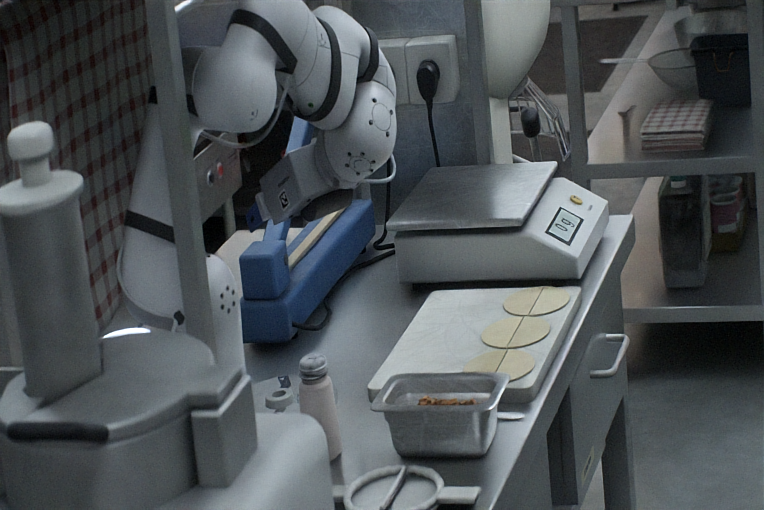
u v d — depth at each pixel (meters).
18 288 1.720
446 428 2.345
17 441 1.637
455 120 3.173
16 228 1.702
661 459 4.611
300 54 2.234
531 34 3.424
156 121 2.235
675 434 4.725
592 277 2.866
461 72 3.148
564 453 2.688
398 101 3.151
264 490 1.695
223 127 2.200
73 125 2.238
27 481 1.685
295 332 2.810
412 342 2.685
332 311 2.908
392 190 3.244
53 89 2.195
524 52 3.382
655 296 4.960
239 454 1.715
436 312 2.777
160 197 2.236
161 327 2.203
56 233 1.704
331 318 2.882
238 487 1.692
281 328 2.781
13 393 1.757
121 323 5.104
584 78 7.940
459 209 2.908
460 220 2.862
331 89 2.270
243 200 6.224
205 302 2.008
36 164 1.710
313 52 2.246
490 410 2.335
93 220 2.281
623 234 3.021
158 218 2.234
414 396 2.430
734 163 4.726
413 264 2.910
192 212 1.980
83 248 1.737
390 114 2.370
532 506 2.443
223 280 2.147
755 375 4.971
